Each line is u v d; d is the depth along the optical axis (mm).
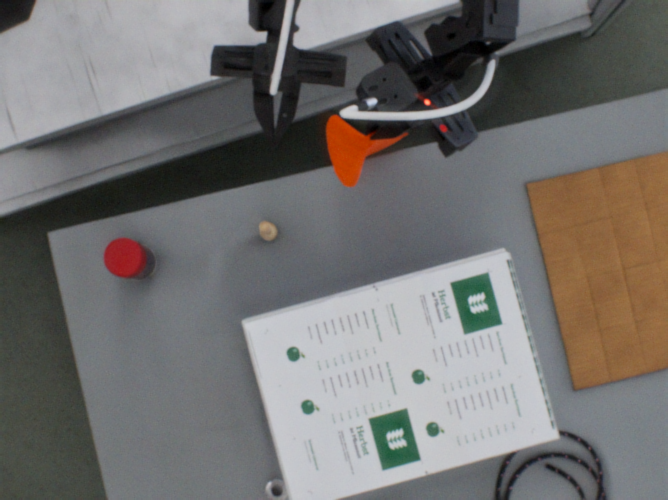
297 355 1759
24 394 2731
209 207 1926
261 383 1757
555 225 1920
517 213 1926
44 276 2741
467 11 1579
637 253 1919
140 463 1910
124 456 1910
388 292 1763
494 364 1759
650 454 1911
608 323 1914
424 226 1925
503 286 1763
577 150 1930
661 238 1920
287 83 1691
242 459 1910
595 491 1909
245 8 1996
